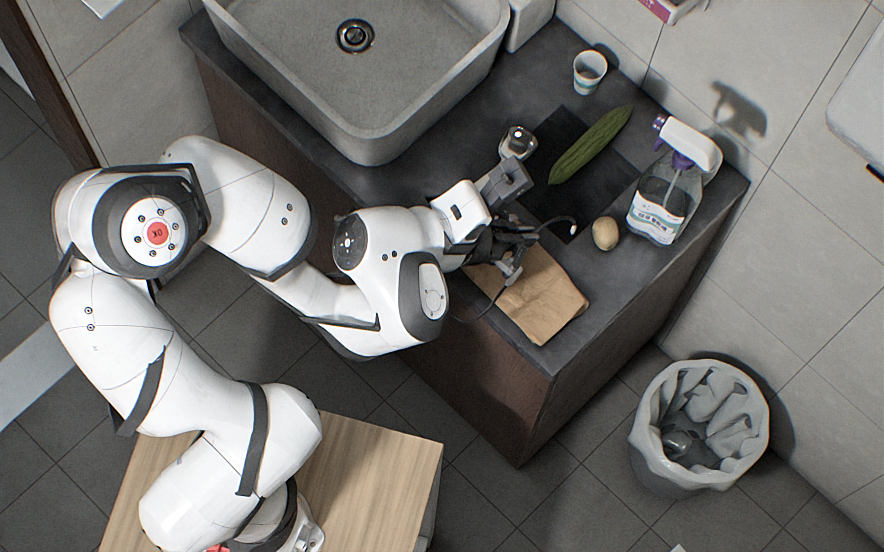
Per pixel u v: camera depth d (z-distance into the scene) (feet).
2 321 8.448
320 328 5.006
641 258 5.954
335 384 8.338
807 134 5.447
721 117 5.850
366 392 8.324
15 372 8.355
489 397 7.067
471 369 6.921
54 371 8.357
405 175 6.063
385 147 5.836
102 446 8.224
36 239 8.602
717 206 6.024
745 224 6.394
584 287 5.915
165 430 4.300
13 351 8.393
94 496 8.138
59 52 5.795
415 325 4.744
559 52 6.238
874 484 7.462
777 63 5.245
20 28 5.458
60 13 5.595
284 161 6.701
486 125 6.133
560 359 5.822
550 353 5.830
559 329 5.769
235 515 4.540
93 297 4.018
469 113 6.149
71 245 4.048
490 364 6.568
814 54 5.025
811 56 5.048
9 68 8.617
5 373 8.353
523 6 5.867
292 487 5.087
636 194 5.661
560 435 8.250
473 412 7.601
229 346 8.405
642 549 8.055
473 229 4.887
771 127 5.609
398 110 6.094
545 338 5.753
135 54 6.267
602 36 6.115
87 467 8.188
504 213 5.397
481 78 6.133
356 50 6.172
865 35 4.725
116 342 4.074
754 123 5.686
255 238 4.269
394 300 4.728
